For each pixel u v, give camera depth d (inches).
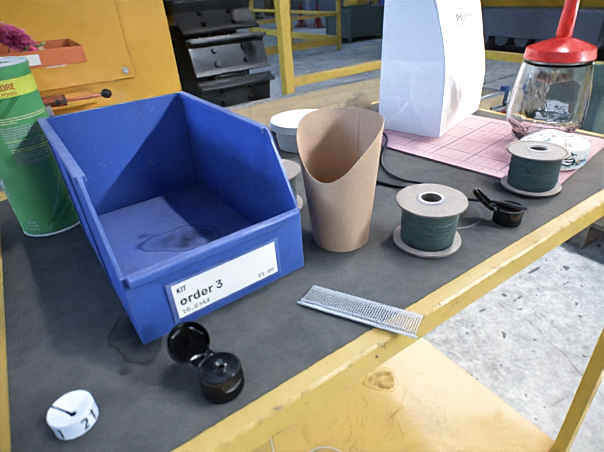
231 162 16.85
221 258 12.56
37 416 10.21
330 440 36.70
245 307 13.21
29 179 16.59
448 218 14.32
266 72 104.52
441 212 14.15
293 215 13.32
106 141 17.79
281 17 87.98
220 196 19.36
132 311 11.40
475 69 26.72
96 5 76.34
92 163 17.79
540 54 21.30
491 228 16.43
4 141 15.68
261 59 103.40
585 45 20.93
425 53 23.52
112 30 79.31
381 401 39.77
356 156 15.98
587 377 29.72
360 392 40.76
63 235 17.84
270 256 13.66
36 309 13.71
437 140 25.02
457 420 37.67
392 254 15.27
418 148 24.06
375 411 38.89
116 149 18.17
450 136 25.50
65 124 16.63
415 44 23.65
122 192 19.04
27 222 17.51
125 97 85.92
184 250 15.91
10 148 15.85
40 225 17.58
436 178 20.69
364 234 15.54
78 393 10.17
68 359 11.75
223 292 13.03
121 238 16.95
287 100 84.26
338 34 284.39
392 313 12.61
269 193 14.97
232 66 99.58
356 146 15.82
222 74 100.62
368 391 40.81
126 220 18.26
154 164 19.45
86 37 77.38
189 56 101.48
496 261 14.60
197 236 16.75
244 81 100.33
